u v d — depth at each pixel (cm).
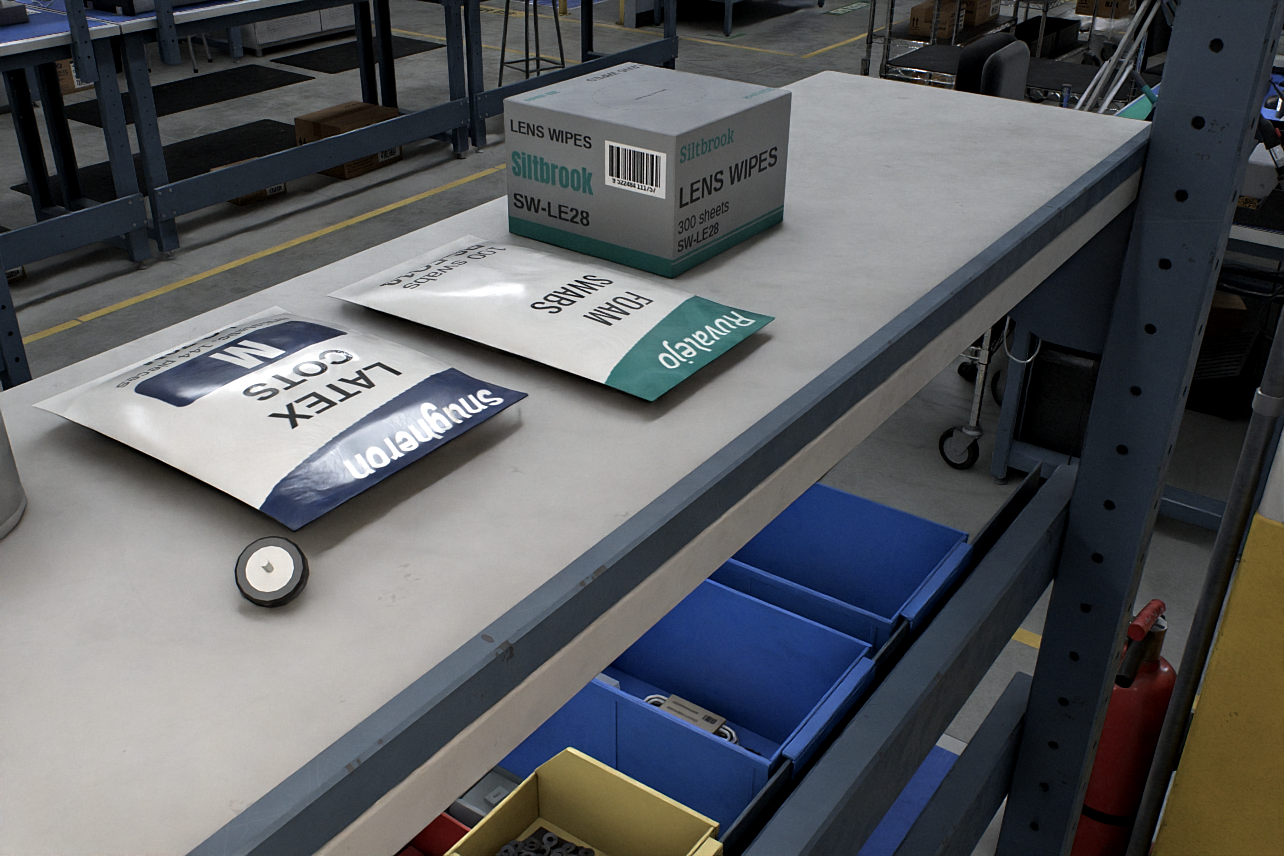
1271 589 117.0
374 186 575.7
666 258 67.7
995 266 66.0
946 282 62.8
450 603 42.4
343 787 32.8
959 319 63.9
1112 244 92.2
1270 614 118.1
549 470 50.1
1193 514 317.9
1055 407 339.2
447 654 40.0
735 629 91.3
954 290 62.0
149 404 49.2
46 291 463.2
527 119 69.7
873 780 76.4
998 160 88.2
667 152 64.8
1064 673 107.3
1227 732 125.6
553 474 49.9
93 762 35.6
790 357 59.6
